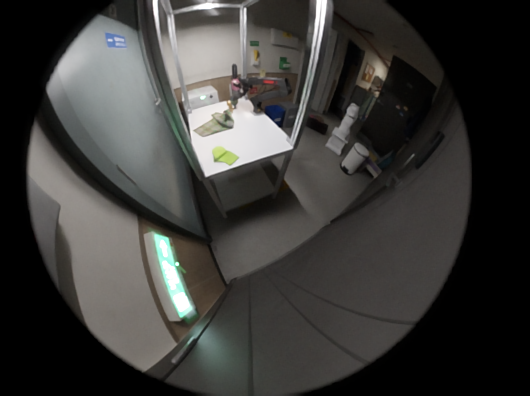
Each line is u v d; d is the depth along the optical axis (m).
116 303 0.071
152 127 0.618
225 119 0.871
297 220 1.238
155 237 0.319
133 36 0.231
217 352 0.069
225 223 1.226
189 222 0.771
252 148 0.720
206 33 0.746
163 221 0.456
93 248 0.100
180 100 1.270
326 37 0.227
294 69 1.499
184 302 0.247
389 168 0.827
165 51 0.719
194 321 0.243
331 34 1.107
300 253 0.682
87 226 0.107
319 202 1.346
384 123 1.449
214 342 0.100
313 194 1.407
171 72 0.948
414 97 0.603
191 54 0.889
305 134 2.070
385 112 1.325
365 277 0.117
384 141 1.603
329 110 2.823
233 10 0.579
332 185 1.475
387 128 1.430
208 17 0.582
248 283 0.556
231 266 0.987
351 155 1.416
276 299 0.243
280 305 0.200
